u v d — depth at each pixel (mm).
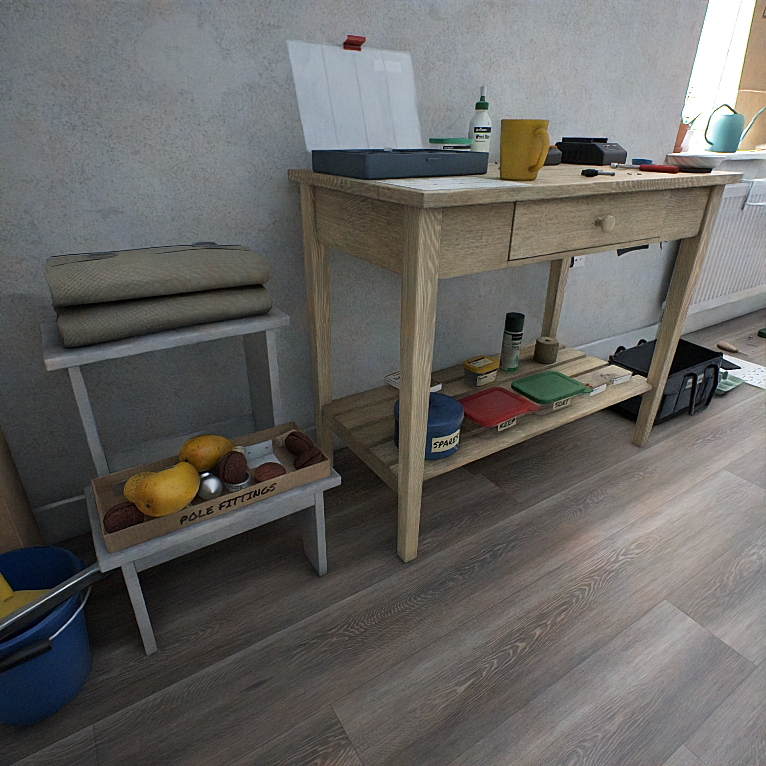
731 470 1391
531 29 1284
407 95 1119
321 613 965
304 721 789
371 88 1070
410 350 861
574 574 1058
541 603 992
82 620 809
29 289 924
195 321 896
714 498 1284
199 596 996
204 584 1022
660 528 1184
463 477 1347
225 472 853
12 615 704
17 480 965
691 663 884
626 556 1105
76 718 789
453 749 757
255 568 1061
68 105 855
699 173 1117
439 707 811
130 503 765
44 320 955
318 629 934
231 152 1018
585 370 1485
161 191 978
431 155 920
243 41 956
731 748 763
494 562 1084
